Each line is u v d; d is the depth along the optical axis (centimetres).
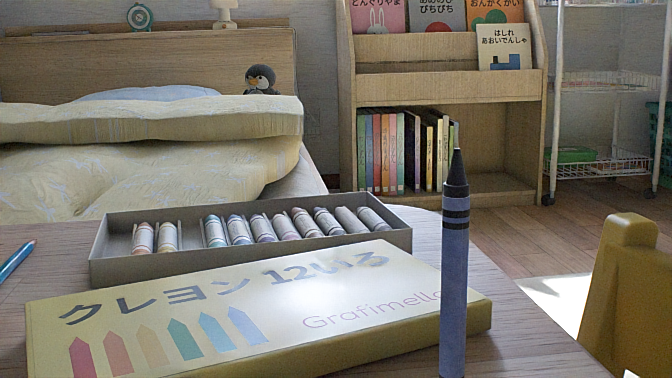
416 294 28.4
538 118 221.9
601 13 256.5
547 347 26.6
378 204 43.1
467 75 213.3
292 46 230.0
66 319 26.6
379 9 221.3
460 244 20.1
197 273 31.4
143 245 35.9
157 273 34.2
